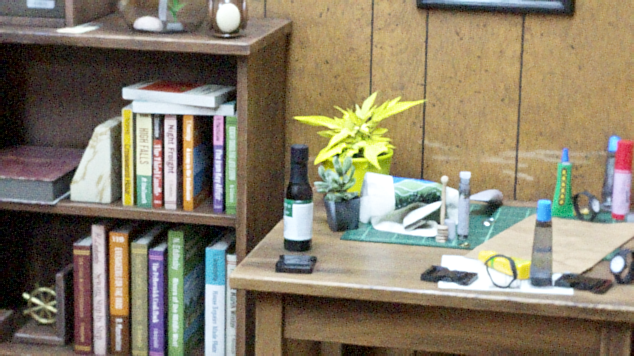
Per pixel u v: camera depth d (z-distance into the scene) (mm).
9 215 3203
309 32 3011
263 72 2855
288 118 3057
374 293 2429
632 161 2813
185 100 2793
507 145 2978
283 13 3014
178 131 2838
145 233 2959
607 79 2912
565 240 2686
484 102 2970
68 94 3119
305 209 2585
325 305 2496
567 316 2374
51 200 2874
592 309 2363
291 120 3057
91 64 3095
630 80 2904
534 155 2972
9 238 3214
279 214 3052
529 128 2963
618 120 2925
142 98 2822
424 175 3025
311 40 3014
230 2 2722
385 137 3025
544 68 2932
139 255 2892
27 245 3209
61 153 3069
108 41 2753
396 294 2422
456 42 2956
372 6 2977
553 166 2969
